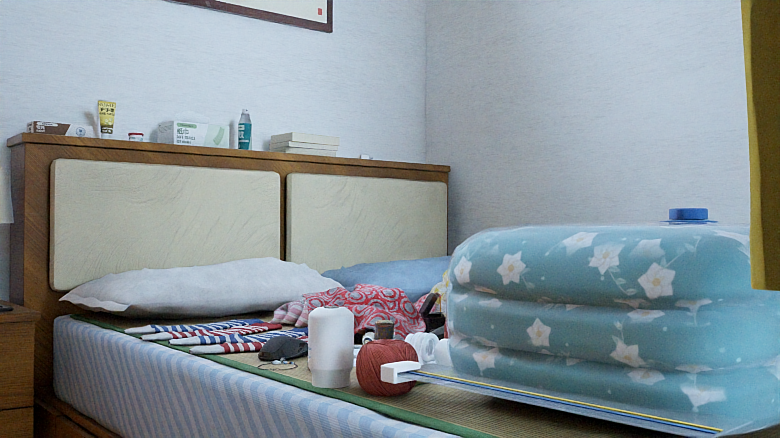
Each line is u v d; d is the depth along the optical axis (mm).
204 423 1221
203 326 1649
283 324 1774
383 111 3026
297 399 1019
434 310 1661
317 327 1049
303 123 2794
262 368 1199
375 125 3001
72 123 2289
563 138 2602
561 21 2614
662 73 2310
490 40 2878
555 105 2630
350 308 1523
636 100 2379
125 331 1599
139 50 2418
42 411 1904
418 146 3138
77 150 2110
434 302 1588
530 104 2719
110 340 1591
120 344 1542
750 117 327
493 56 2864
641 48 2367
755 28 324
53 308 2068
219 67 2589
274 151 2607
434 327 1588
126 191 2147
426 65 3165
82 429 1697
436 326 1590
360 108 2956
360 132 2955
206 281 1853
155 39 2451
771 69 317
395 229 2749
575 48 2566
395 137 3063
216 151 2356
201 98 2547
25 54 2210
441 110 3089
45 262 2056
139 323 1784
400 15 3084
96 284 1874
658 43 2321
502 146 2823
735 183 2128
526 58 2736
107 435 1574
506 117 2809
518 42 2767
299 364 1237
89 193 2084
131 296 1703
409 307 1644
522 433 815
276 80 2726
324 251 2559
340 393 1012
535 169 2698
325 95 2855
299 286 1982
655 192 2324
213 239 2309
